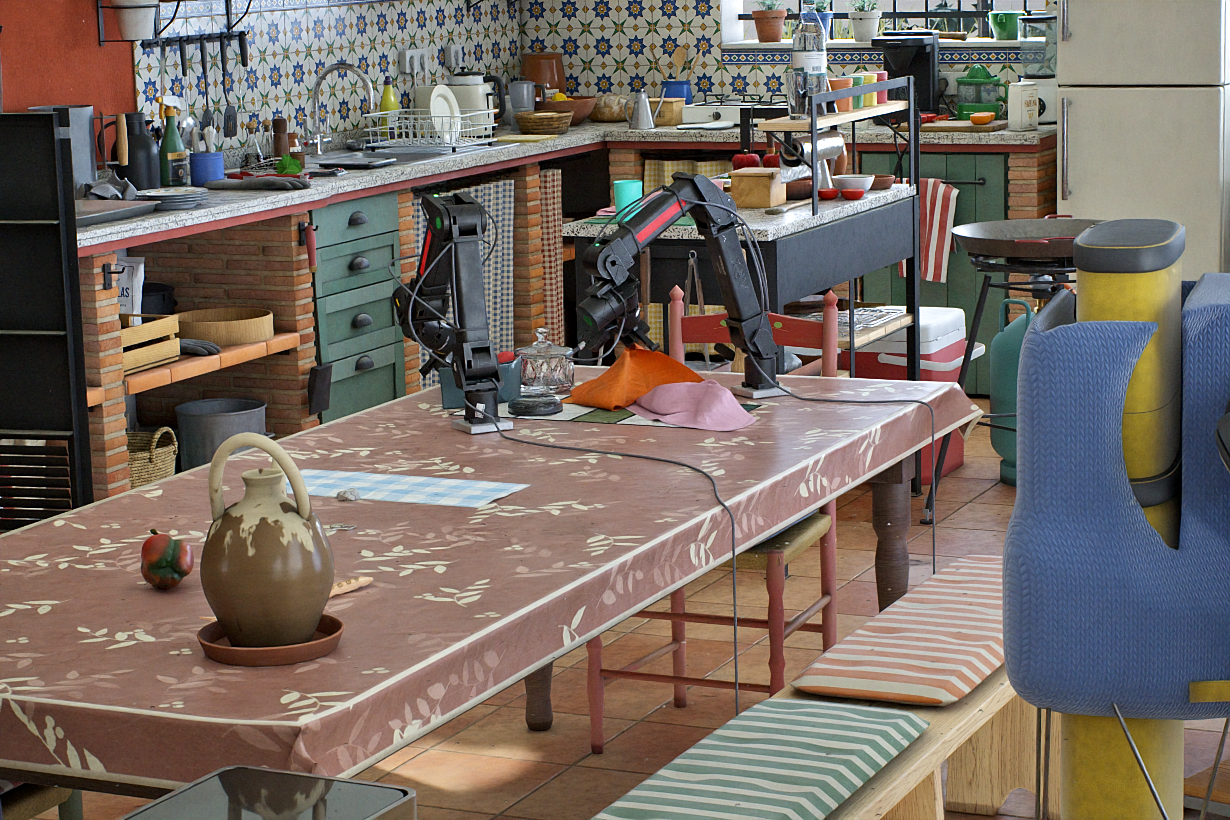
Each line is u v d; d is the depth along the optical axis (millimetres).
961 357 8008
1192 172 8909
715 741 3923
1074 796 3241
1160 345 3157
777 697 4290
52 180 5995
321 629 3561
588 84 10469
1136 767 3207
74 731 3270
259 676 3382
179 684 3355
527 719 5688
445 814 5170
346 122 9390
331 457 4771
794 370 7037
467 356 4958
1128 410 3148
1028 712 5001
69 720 3265
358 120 9463
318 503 4392
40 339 6076
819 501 4662
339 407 8291
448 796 5277
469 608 3680
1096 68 8984
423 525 4209
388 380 8557
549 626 3721
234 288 8114
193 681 3368
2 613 3736
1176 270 3229
